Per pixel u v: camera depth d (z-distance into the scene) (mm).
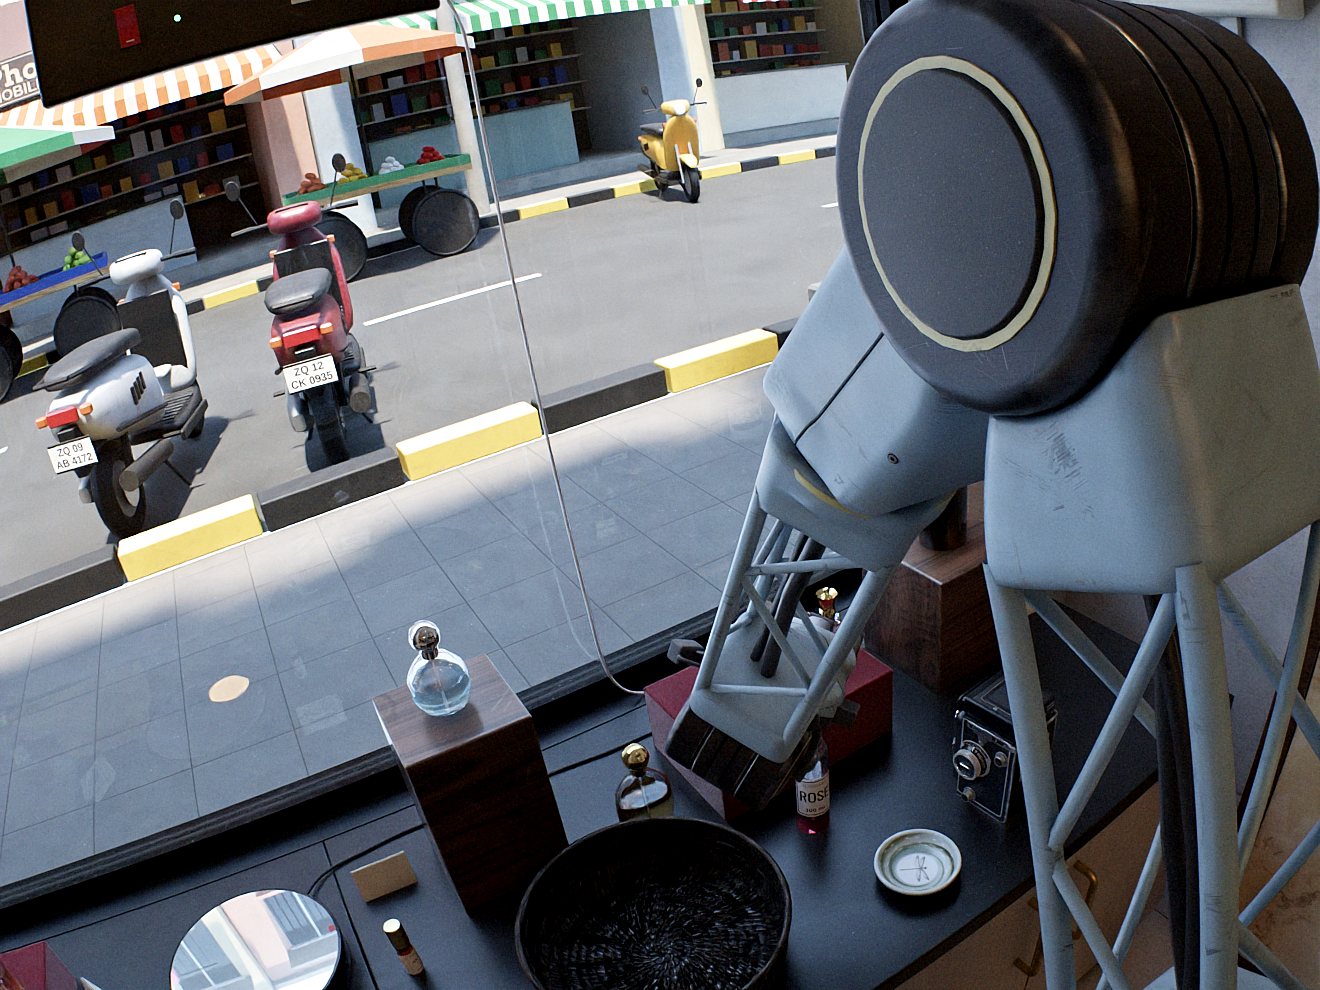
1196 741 191
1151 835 1080
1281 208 193
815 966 834
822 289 313
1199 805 193
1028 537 236
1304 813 953
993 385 222
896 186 230
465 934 936
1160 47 180
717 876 961
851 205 258
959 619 1146
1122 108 167
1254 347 193
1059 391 205
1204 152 176
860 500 330
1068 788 976
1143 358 186
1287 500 194
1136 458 192
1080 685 1134
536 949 885
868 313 289
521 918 863
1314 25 877
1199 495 185
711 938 886
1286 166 189
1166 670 225
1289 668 203
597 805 1104
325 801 1134
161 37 727
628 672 1301
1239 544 187
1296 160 191
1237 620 253
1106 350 190
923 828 975
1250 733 1358
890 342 262
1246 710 1358
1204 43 190
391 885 1005
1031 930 973
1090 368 195
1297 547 1192
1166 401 185
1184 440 185
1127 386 190
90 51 698
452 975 884
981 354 223
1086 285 183
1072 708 1098
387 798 1161
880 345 288
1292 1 854
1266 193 187
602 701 1296
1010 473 237
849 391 313
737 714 526
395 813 1133
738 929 891
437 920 959
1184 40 187
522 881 978
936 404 273
